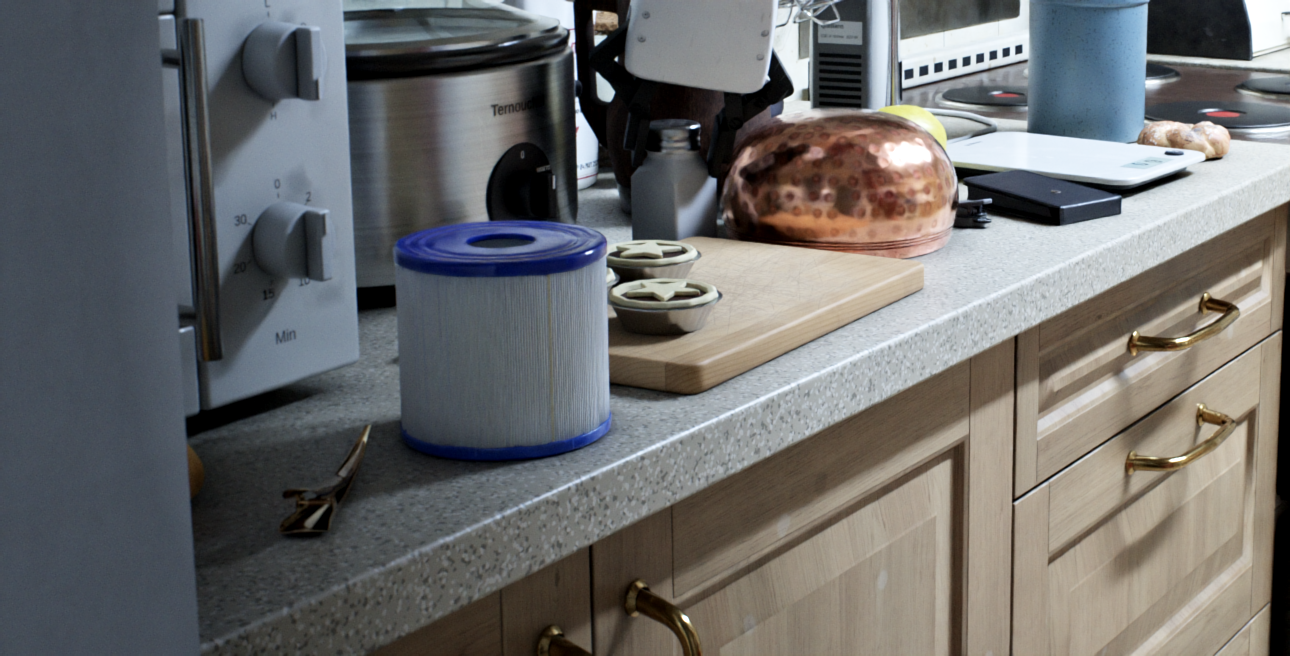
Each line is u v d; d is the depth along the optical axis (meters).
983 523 1.500
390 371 1.197
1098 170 1.773
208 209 0.996
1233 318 1.801
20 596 0.436
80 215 0.440
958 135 2.060
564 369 1.045
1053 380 1.587
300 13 1.093
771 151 1.498
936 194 1.512
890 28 1.927
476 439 1.035
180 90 1.034
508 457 1.037
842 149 1.486
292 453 1.047
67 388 0.441
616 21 1.804
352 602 0.882
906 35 2.493
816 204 1.474
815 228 1.477
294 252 1.077
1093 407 1.658
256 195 1.079
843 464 1.310
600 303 1.067
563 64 1.449
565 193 1.465
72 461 0.444
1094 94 1.991
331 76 1.118
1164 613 1.867
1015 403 1.530
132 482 0.459
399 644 0.960
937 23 2.559
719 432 1.120
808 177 1.477
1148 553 1.802
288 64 1.060
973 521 1.485
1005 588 1.545
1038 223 1.638
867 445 1.335
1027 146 1.891
